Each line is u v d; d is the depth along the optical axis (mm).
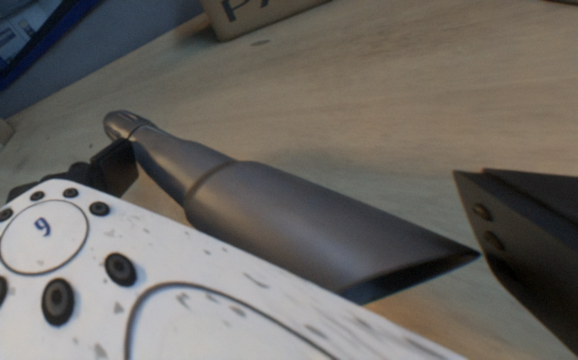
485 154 111
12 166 504
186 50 328
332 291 54
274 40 224
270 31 238
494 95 123
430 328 91
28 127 692
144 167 111
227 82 219
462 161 111
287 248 59
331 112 147
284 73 187
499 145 111
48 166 363
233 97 200
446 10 161
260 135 160
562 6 139
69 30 572
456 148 115
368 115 137
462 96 127
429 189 109
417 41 155
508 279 55
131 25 476
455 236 100
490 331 88
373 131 130
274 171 72
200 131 195
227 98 204
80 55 616
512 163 107
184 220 149
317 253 56
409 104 132
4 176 491
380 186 115
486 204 50
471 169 109
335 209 60
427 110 128
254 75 205
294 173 133
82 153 314
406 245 53
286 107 164
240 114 182
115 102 365
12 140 716
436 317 91
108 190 98
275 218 62
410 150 119
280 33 226
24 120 832
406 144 121
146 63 398
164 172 95
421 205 107
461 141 116
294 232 59
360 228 56
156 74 337
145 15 447
